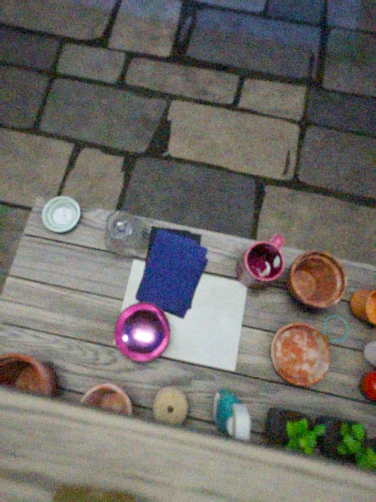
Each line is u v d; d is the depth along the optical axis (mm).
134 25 2099
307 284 787
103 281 779
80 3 2135
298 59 2064
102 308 761
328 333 762
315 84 2013
